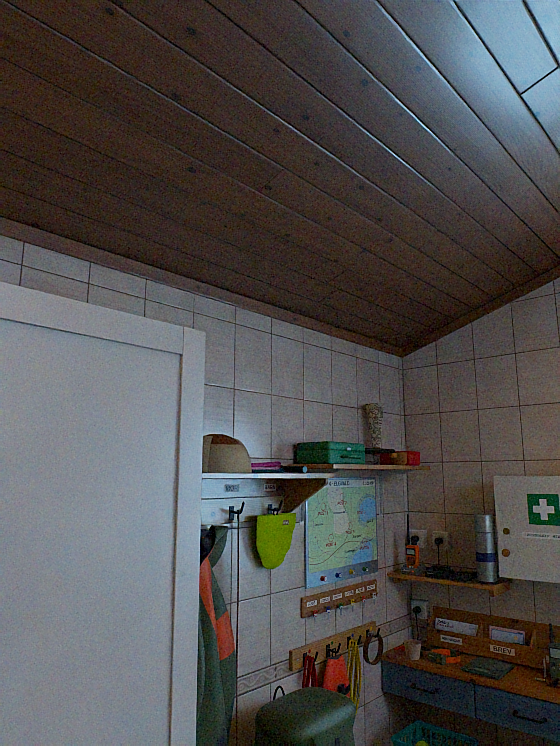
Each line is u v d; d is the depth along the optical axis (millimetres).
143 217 1626
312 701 1766
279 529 2056
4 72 1123
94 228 1621
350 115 1441
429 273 2334
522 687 2107
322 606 2260
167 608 1106
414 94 1421
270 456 2169
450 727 2576
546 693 2043
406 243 2080
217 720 1630
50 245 1577
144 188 1518
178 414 1192
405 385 3017
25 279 1525
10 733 857
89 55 1132
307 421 2370
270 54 1225
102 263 1698
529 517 2312
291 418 2293
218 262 1922
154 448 1134
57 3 1023
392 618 2660
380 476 2722
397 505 2826
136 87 1226
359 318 2589
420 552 2815
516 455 2557
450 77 1393
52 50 1103
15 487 917
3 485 903
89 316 1055
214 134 1399
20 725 870
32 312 972
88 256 1665
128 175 1462
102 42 1113
